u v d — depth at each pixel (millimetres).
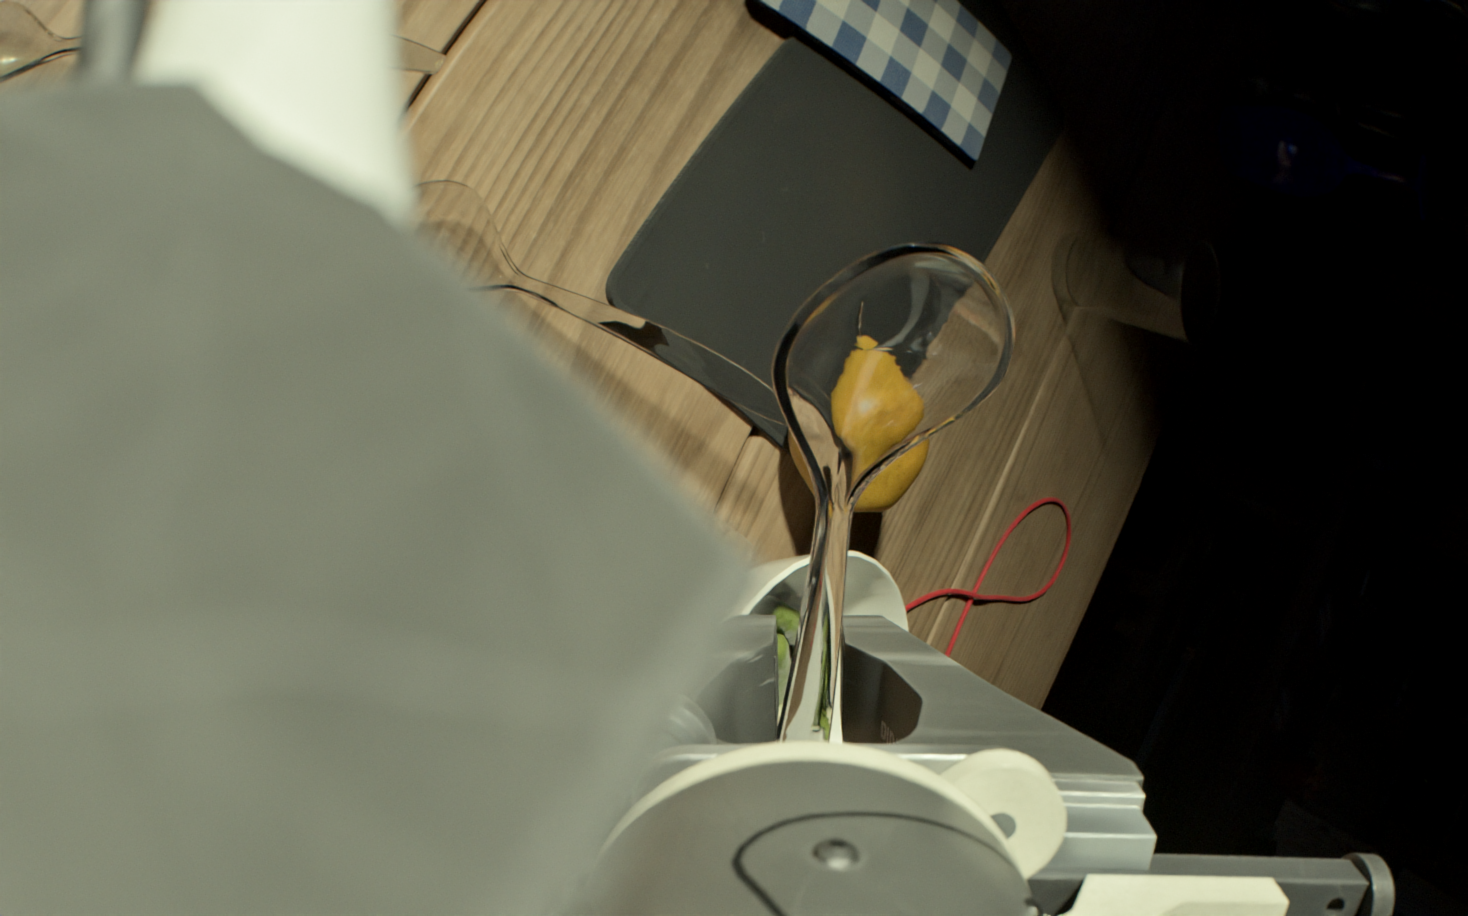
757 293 325
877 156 316
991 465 505
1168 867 115
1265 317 2386
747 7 232
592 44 212
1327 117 1694
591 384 306
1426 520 2867
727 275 311
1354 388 3151
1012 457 520
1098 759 125
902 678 153
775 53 253
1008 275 422
